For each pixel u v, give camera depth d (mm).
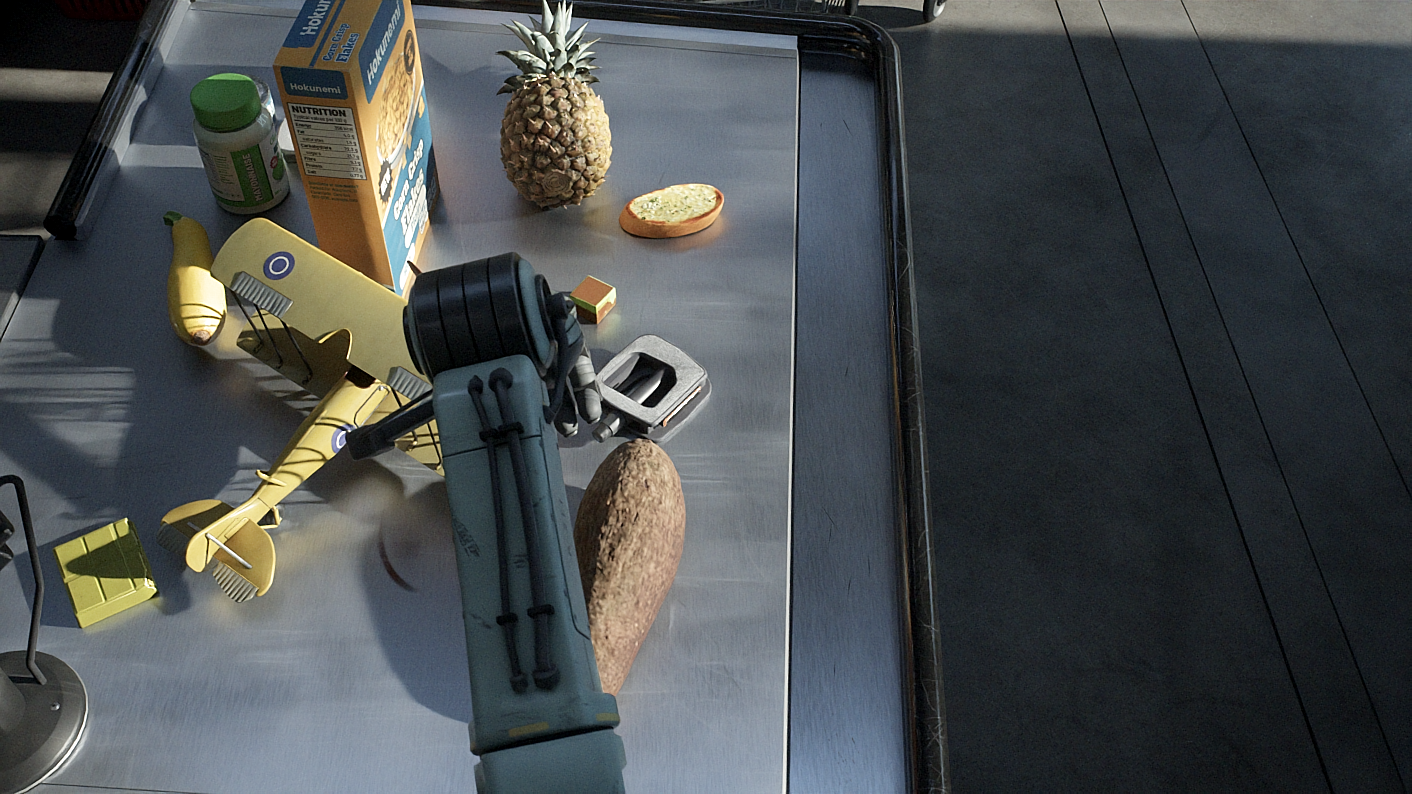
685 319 1320
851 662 1085
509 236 1392
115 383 1237
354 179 1185
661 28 1644
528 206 1424
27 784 967
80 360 1254
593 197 1438
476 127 1511
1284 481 2301
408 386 1068
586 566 1039
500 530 646
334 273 1127
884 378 1295
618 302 1333
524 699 620
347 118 1133
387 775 991
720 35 1641
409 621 1080
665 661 1064
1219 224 2741
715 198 1418
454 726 1020
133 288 1320
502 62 1597
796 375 1293
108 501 1148
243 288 1136
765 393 1259
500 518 648
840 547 1160
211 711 1020
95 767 987
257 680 1039
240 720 1016
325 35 1126
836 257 1408
